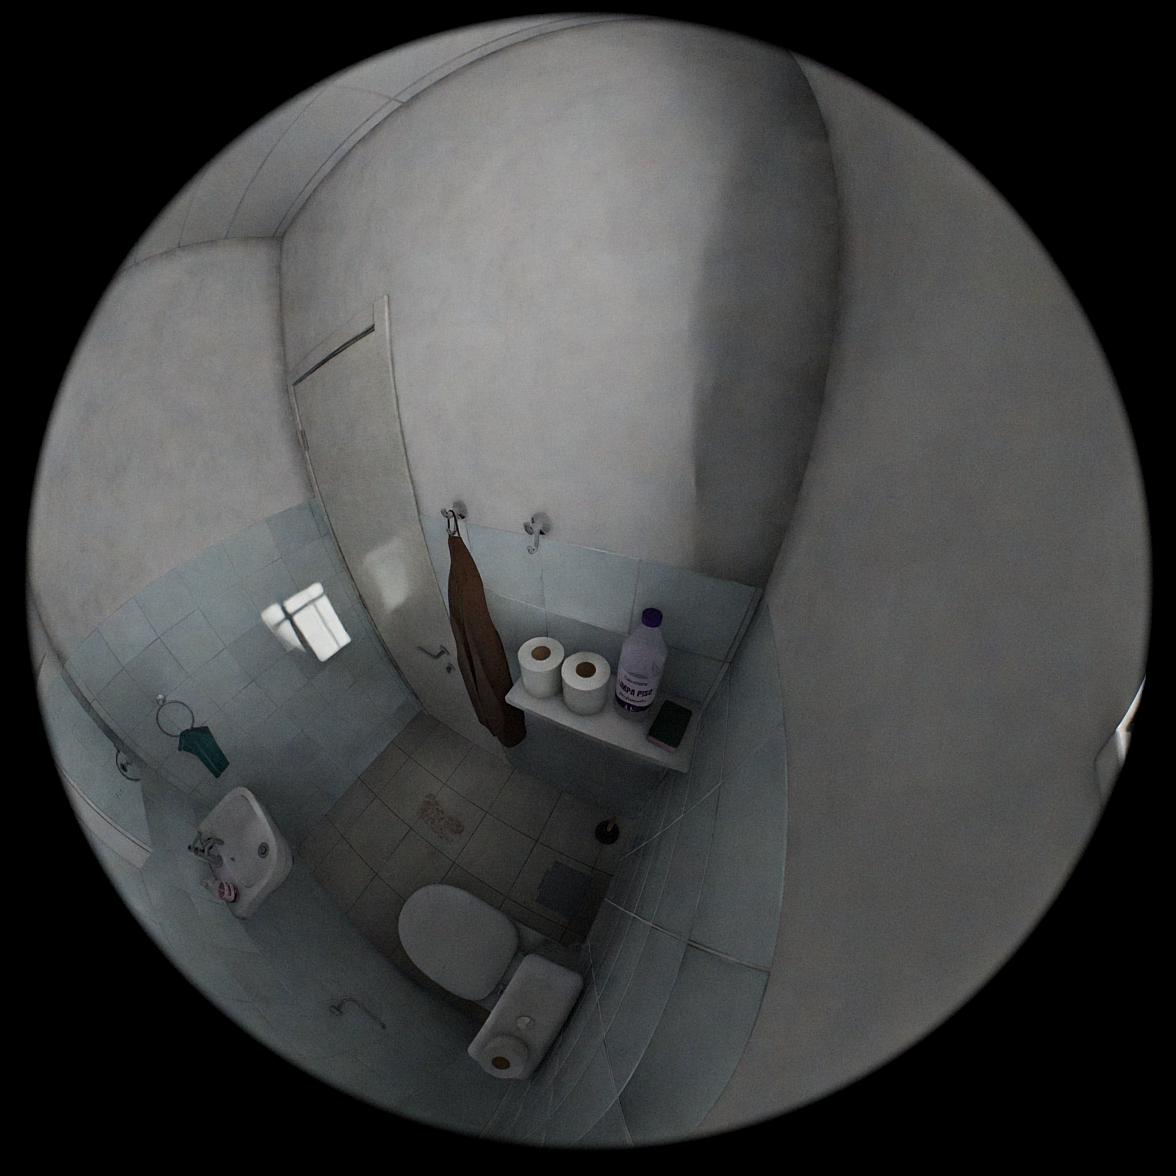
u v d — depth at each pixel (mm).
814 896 83
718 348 275
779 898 106
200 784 433
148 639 328
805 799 142
